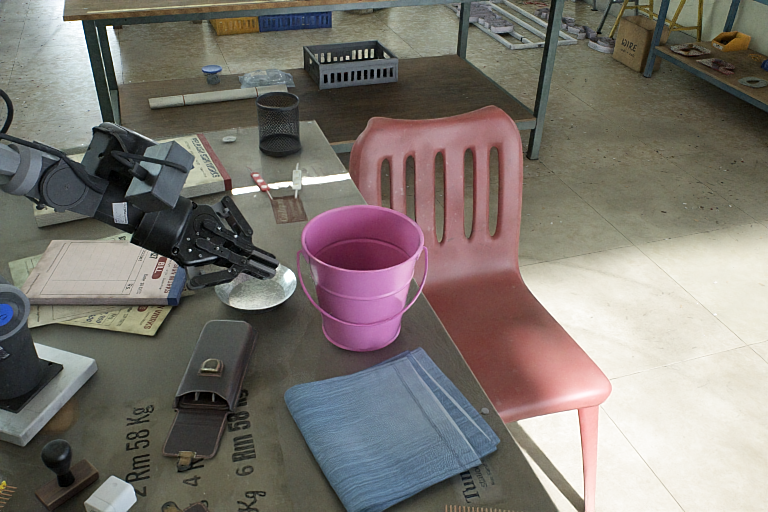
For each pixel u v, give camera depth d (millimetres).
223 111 3114
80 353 885
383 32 4822
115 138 763
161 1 2422
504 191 1675
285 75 3405
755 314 2360
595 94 3974
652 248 2677
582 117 3699
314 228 889
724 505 1731
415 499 720
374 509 691
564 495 1743
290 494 721
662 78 4218
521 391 1441
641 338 2243
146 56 4297
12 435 749
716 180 3151
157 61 4229
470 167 3192
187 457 748
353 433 770
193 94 3156
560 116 3702
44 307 949
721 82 3676
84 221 1141
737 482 1789
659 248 2678
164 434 781
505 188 1673
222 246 852
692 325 2303
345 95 3306
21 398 784
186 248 828
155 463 749
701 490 1766
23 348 769
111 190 787
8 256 1055
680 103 3897
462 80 3510
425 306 982
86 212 765
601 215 2870
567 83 4106
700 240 2733
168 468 744
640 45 4230
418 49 4543
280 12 2526
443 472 733
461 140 1612
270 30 4771
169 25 4824
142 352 890
